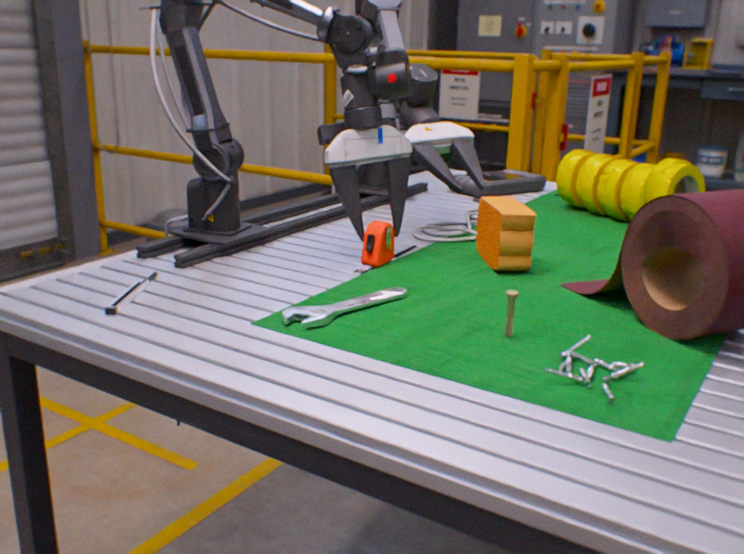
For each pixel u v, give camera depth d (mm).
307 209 1572
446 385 804
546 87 4570
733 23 5606
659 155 6098
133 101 4055
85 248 3823
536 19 5906
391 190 1220
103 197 4003
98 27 3790
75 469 1989
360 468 724
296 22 5046
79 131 3670
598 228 1496
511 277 1173
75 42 3563
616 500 609
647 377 833
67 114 3597
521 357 878
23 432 1068
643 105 6088
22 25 3359
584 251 1329
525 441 706
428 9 6485
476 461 661
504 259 1172
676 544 562
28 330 964
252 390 782
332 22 1158
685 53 5349
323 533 1757
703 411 761
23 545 1136
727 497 617
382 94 1173
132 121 4073
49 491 1125
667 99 5962
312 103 5382
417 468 673
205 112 1232
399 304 1043
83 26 3717
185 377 824
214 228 1283
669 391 801
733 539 565
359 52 1158
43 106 3506
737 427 731
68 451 2073
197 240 1316
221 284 1113
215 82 4541
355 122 1178
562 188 1630
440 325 970
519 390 795
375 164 1681
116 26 3856
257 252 1283
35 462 1095
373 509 1851
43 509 1122
